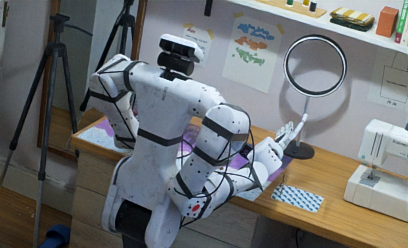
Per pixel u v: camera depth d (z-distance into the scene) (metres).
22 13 3.980
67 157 4.082
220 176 2.828
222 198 2.812
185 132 3.451
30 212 4.145
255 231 3.114
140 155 2.770
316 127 3.545
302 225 2.962
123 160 2.860
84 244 3.434
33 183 4.234
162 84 2.699
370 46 3.349
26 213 4.131
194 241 3.211
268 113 3.616
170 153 2.766
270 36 3.510
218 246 3.174
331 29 3.185
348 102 3.456
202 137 2.615
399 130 3.080
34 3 3.936
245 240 3.118
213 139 2.601
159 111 2.713
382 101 3.390
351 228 2.954
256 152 2.914
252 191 3.085
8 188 4.314
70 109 3.744
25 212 4.138
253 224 3.085
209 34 3.618
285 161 3.361
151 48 3.753
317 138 3.558
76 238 3.442
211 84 3.685
